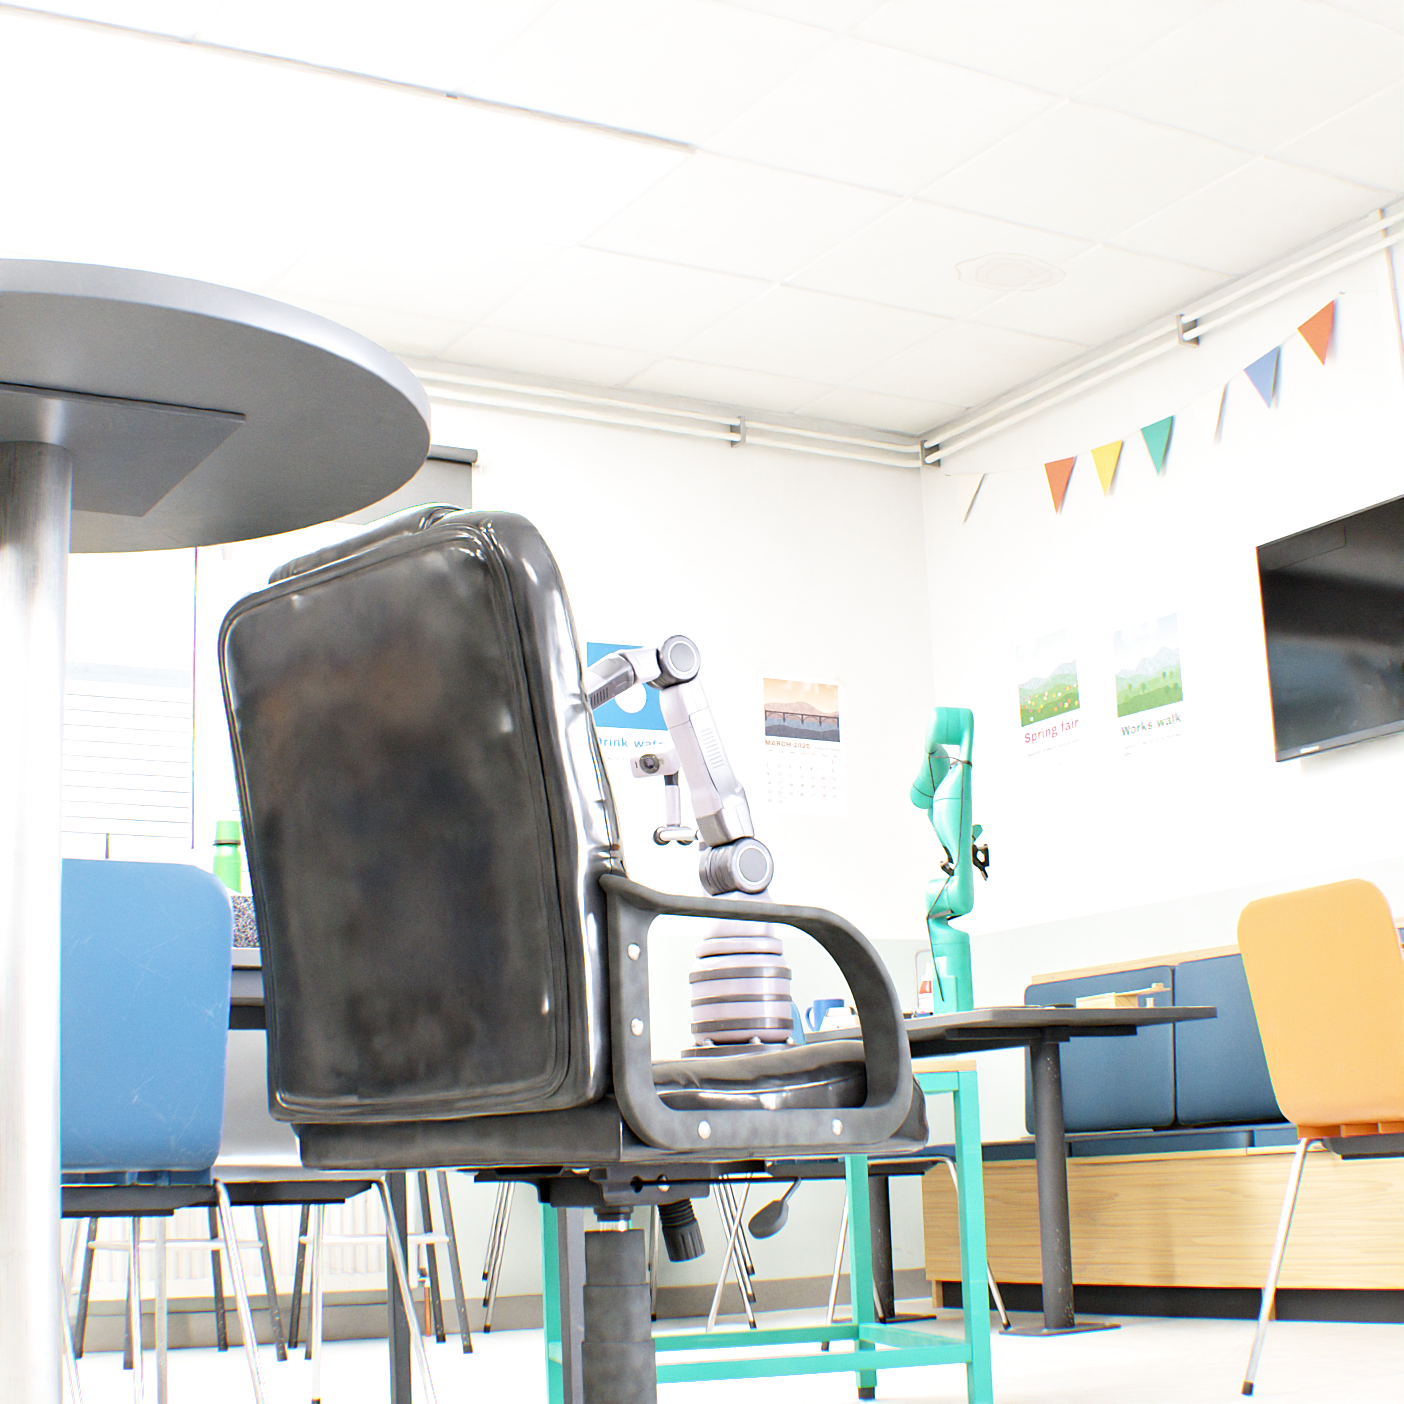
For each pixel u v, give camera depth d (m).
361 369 1.646
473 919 2.133
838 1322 5.576
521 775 2.074
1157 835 5.996
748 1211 6.219
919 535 7.037
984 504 6.789
